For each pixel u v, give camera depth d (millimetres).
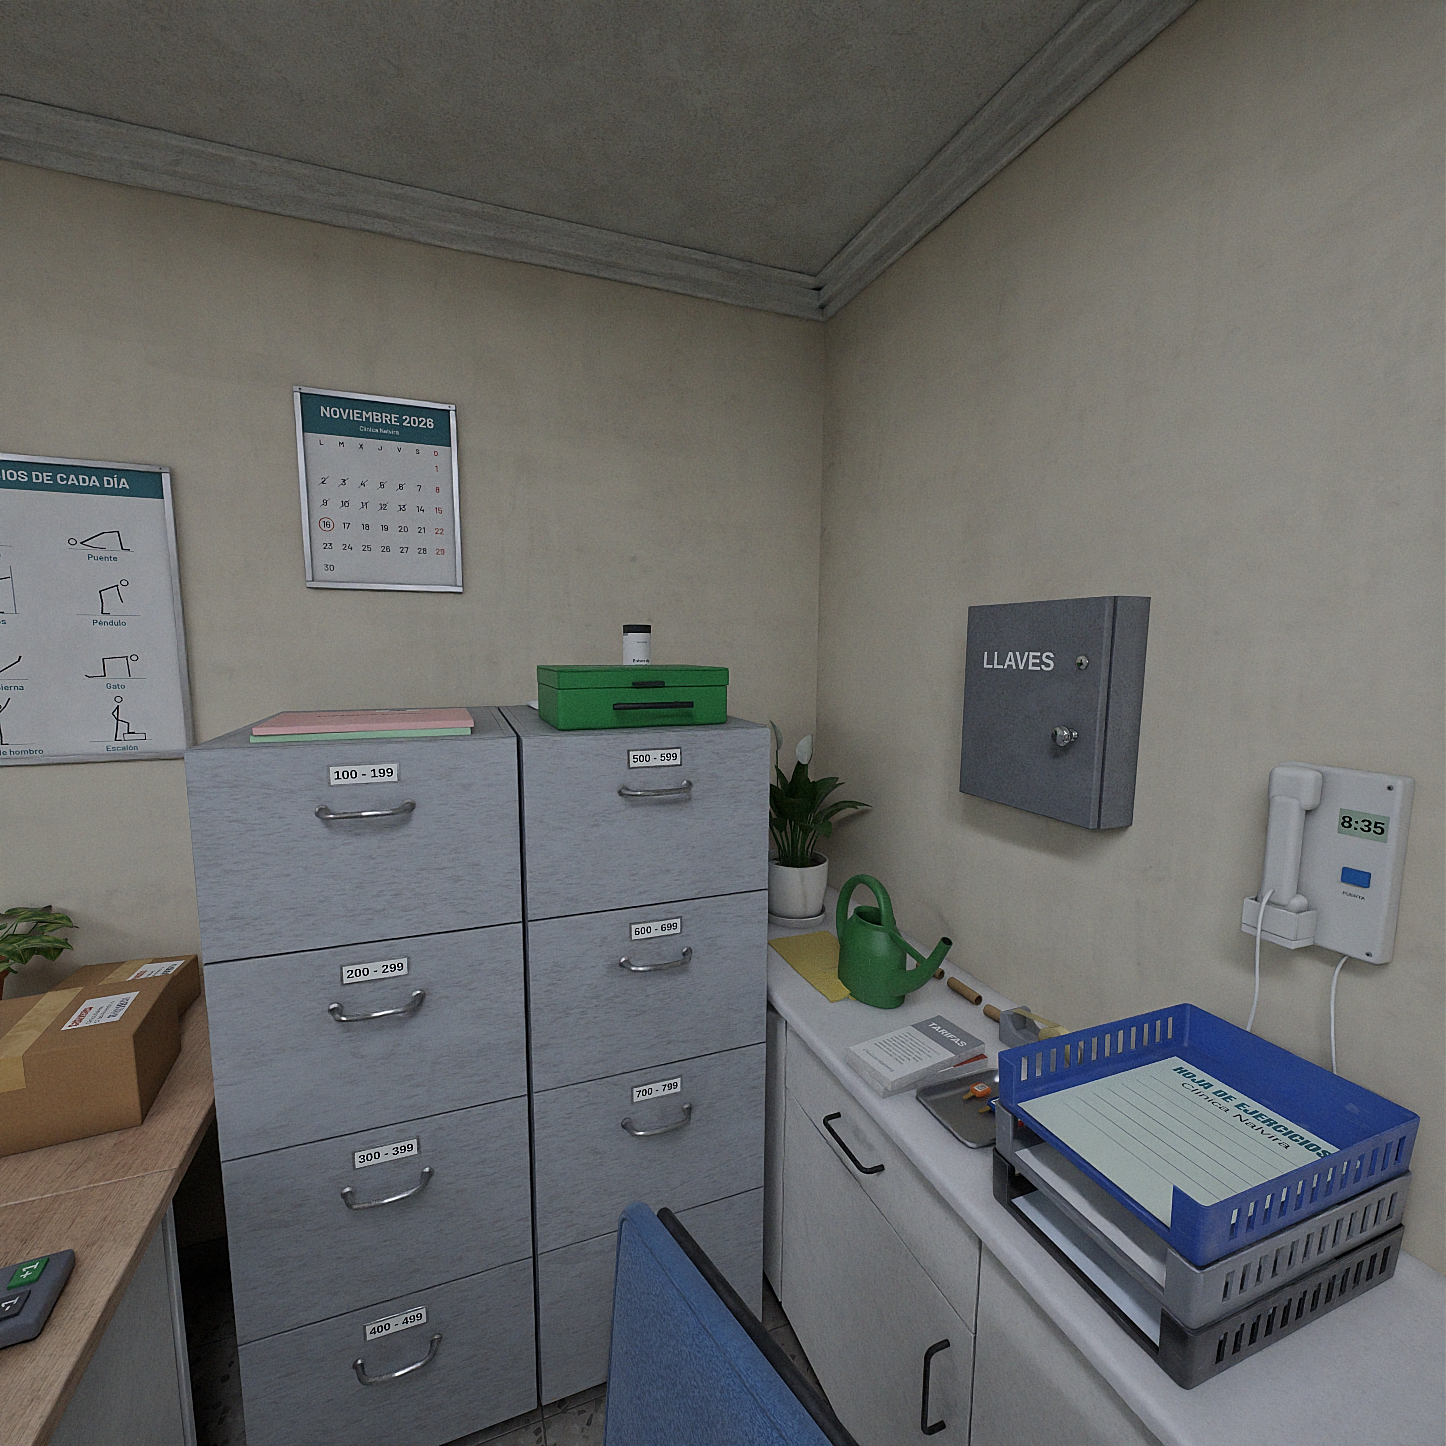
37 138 1259
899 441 1614
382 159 1375
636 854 1229
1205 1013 942
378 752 1059
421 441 1574
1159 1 977
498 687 1705
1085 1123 805
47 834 1418
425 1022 1131
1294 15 847
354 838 1061
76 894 1448
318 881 1049
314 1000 1067
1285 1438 603
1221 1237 626
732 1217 1394
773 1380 549
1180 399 996
